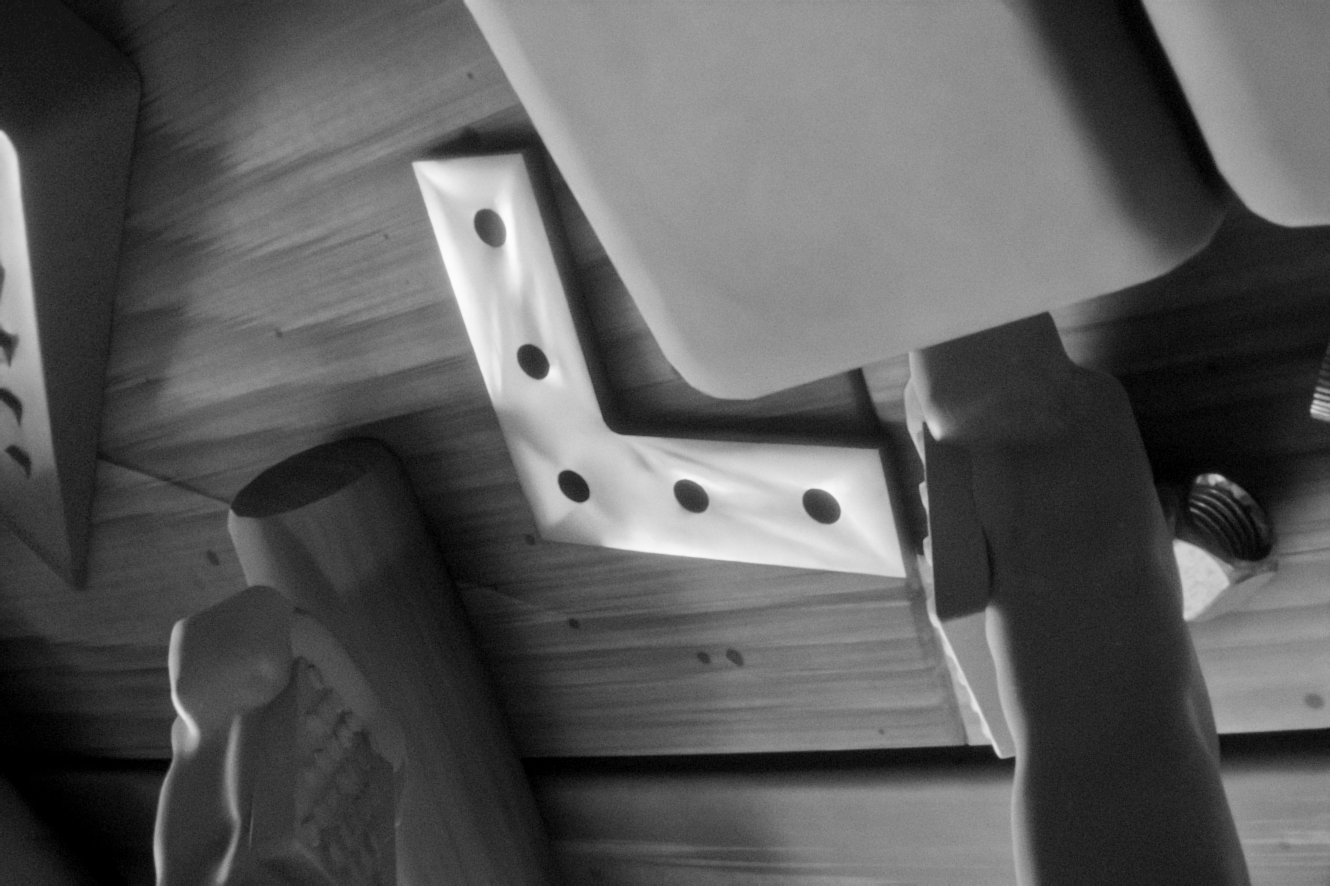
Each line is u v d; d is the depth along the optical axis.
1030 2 0.084
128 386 0.282
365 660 0.238
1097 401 0.160
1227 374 0.167
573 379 0.214
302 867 0.160
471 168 0.205
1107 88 0.085
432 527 0.255
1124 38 0.084
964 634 0.144
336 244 0.233
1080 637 0.135
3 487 0.315
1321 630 0.177
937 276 0.095
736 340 0.106
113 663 0.342
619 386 0.217
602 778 0.268
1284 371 0.163
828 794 0.237
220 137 0.234
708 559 0.224
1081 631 0.136
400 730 0.197
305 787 0.166
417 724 0.244
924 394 0.161
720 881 0.263
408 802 0.247
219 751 0.177
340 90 0.216
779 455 0.202
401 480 0.244
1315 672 0.180
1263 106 0.079
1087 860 0.118
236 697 0.178
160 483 0.293
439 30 0.201
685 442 0.209
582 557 0.239
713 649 0.234
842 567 0.206
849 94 0.092
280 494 0.236
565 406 0.218
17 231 0.237
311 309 0.243
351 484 0.235
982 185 0.090
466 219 0.210
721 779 0.250
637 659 0.244
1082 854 0.118
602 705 0.255
